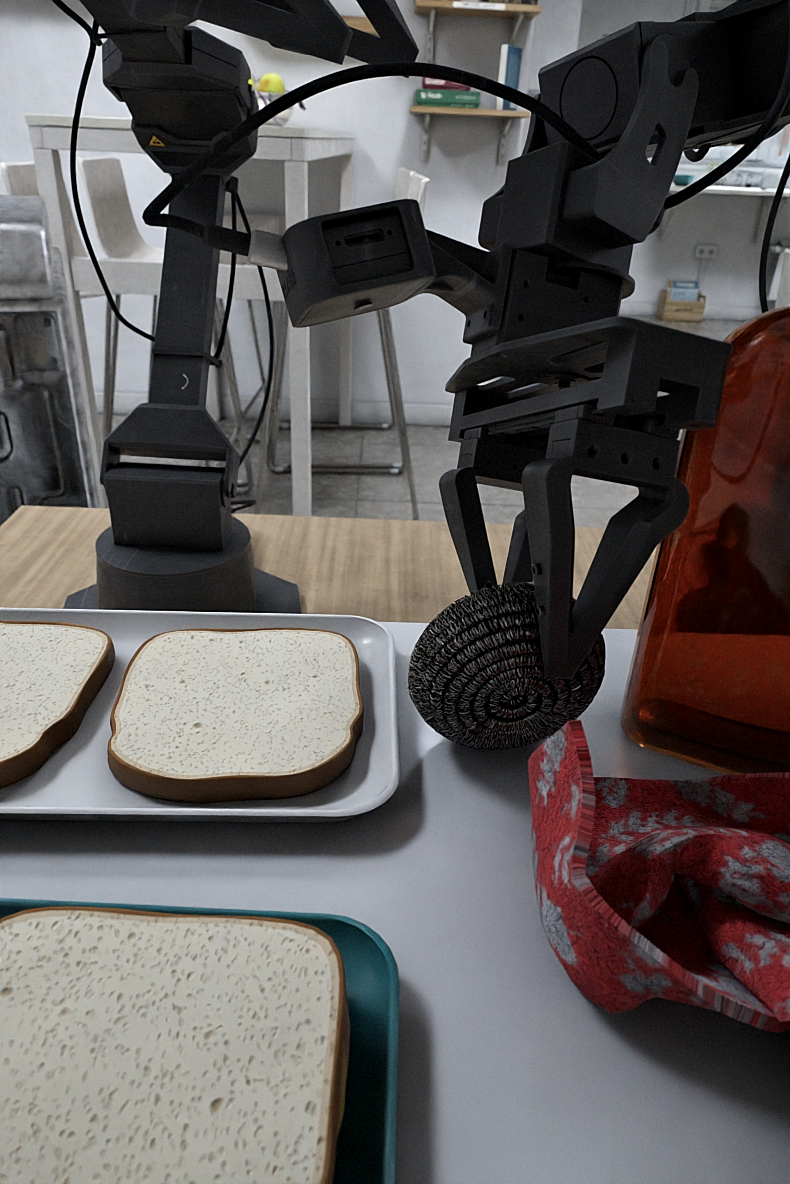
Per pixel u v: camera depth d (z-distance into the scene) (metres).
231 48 0.573
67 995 0.200
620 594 0.277
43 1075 0.183
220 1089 0.182
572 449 0.255
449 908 0.264
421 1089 0.213
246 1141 0.173
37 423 1.218
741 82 0.314
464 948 0.251
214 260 0.655
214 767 0.296
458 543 0.345
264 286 0.739
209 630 0.377
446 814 0.301
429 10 2.730
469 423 0.351
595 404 0.253
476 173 3.077
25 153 3.027
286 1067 0.187
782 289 2.925
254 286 1.937
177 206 0.655
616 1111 0.211
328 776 0.303
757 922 0.239
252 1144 0.172
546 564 0.267
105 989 0.202
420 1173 0.196
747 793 0.294
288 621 0.393
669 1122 0.209
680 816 0.297
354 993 0.230
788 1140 0.206
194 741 0.307
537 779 0.263
